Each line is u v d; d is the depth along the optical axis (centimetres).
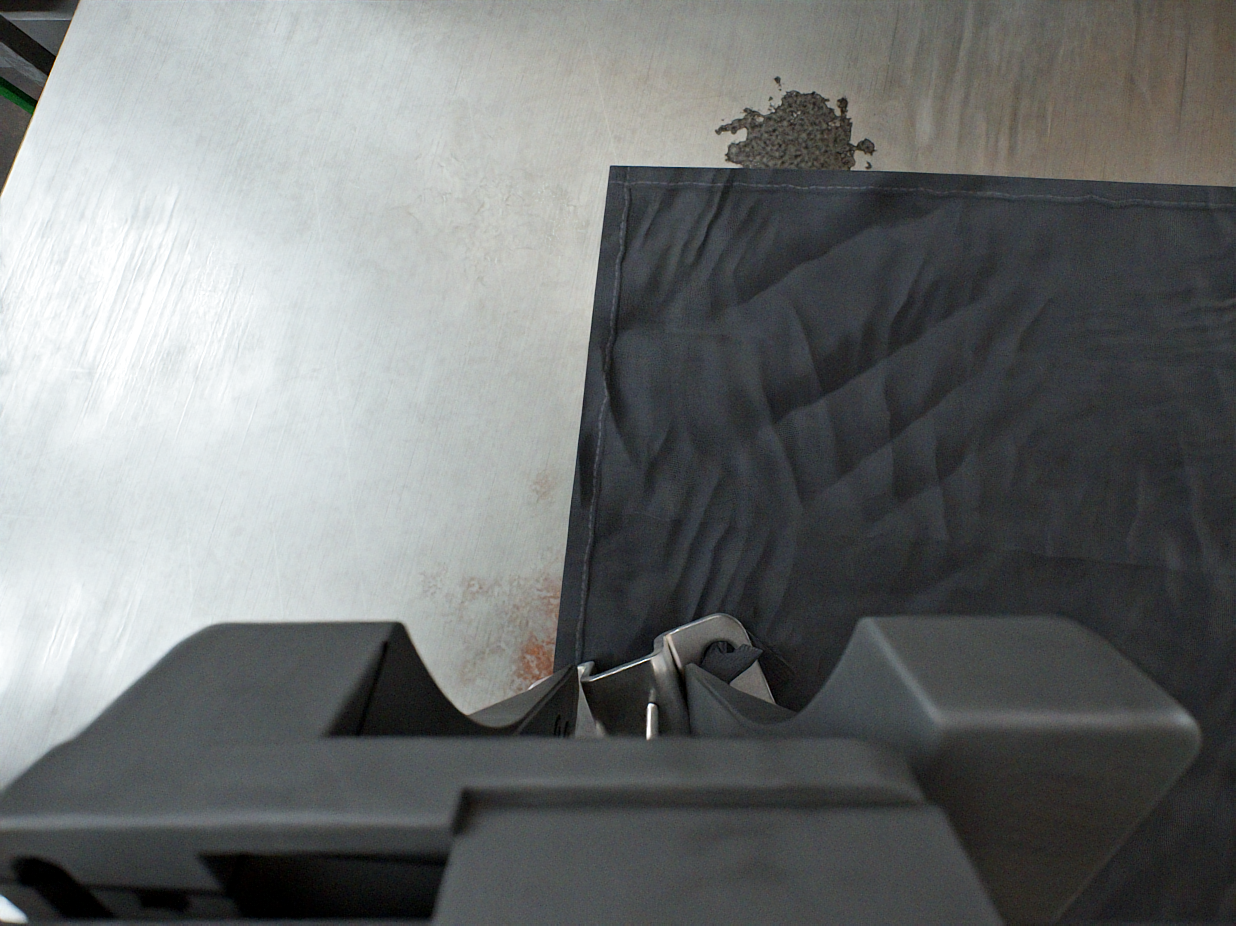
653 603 15.5
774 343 16.3
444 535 16.4
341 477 16.9
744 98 17.7
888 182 16.7
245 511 17.1
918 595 14.9
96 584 17.1
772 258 16.7
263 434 17.4
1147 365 15.3
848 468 15.6
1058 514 14.9
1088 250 15.9
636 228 17.2
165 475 17.5
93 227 19.1
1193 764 13.8
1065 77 16.9
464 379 17.1
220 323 18.1
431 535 16.4
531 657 15.6
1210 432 14.9
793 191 17.0
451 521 16.4
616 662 15.3
